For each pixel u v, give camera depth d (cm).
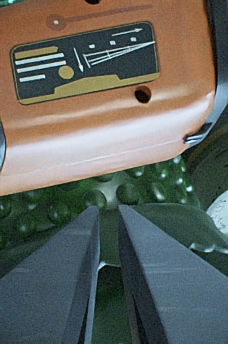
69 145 25.9
